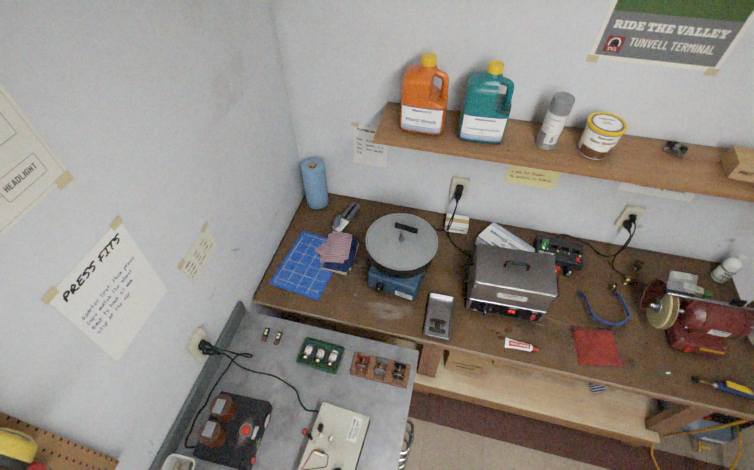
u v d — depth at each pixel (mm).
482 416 2155
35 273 715
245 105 1303
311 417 1307
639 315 1543
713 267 1687
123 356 971
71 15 691
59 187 727
